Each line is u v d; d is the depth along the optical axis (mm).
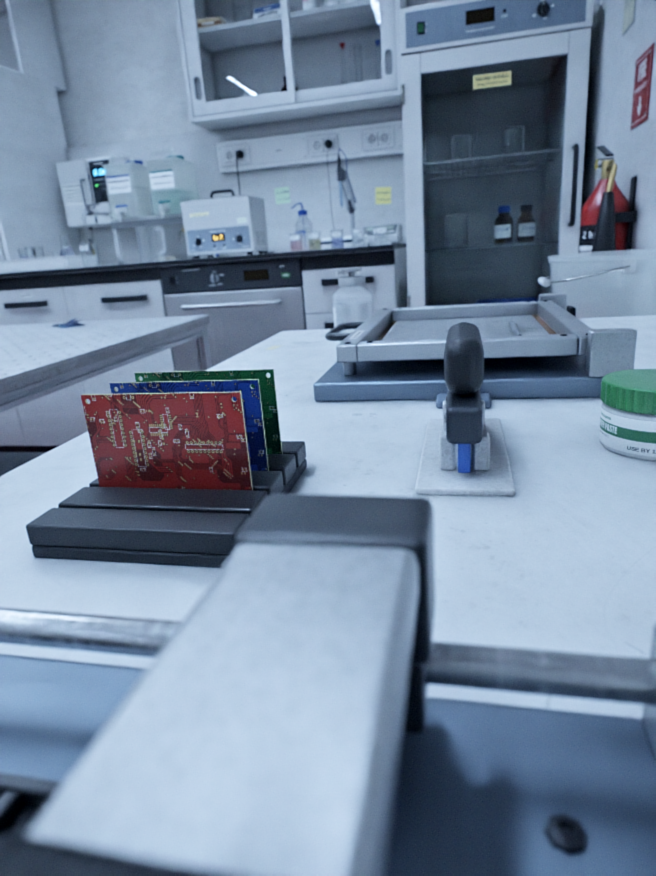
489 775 136
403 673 88
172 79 2937
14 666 186
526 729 148
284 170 2843
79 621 162
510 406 528
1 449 2892
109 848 62
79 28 2957
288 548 121
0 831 125
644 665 130
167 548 292
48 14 2925
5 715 166
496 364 611
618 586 252
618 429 391
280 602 103
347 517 133
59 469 451
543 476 371
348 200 2693
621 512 317
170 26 2862
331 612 99
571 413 495
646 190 1393
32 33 2815
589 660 133
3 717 165
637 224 1465
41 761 150
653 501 326
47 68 2917
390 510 135
